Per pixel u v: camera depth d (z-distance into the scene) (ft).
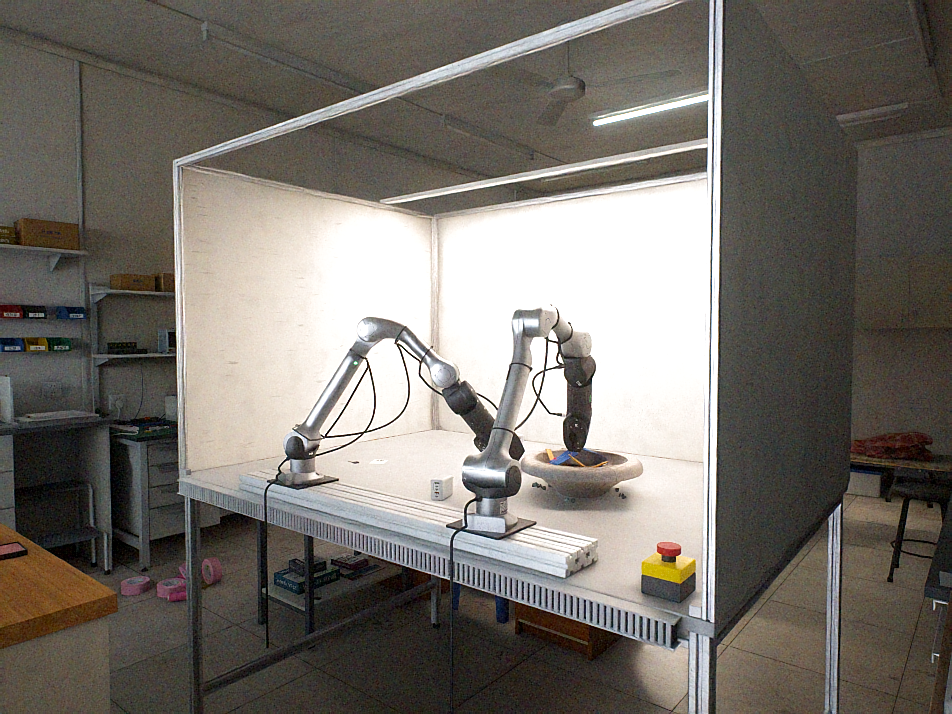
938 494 10.733
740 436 3.337
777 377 3.873
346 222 8.095
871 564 11.994
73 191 12.389
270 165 15.707
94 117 12.644
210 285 6.712
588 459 5.883
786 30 11.639
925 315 16.678
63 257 12.284
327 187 17.049
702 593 3.175
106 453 11.617
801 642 8.981
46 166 12.030
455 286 9.162
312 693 7.727
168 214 13.812
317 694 7.705
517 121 16.639
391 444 8.183
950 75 13.690
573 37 3.579
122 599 10.462
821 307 4.893
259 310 7.162
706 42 12.117
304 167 16.473
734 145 3.151
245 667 6.970
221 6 10.759
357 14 11.035
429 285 9.336
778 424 3.920
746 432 3.451
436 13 11.004
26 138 11.773
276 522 5.281
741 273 3.288
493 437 4.312
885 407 18.199
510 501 5.415
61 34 11.760
